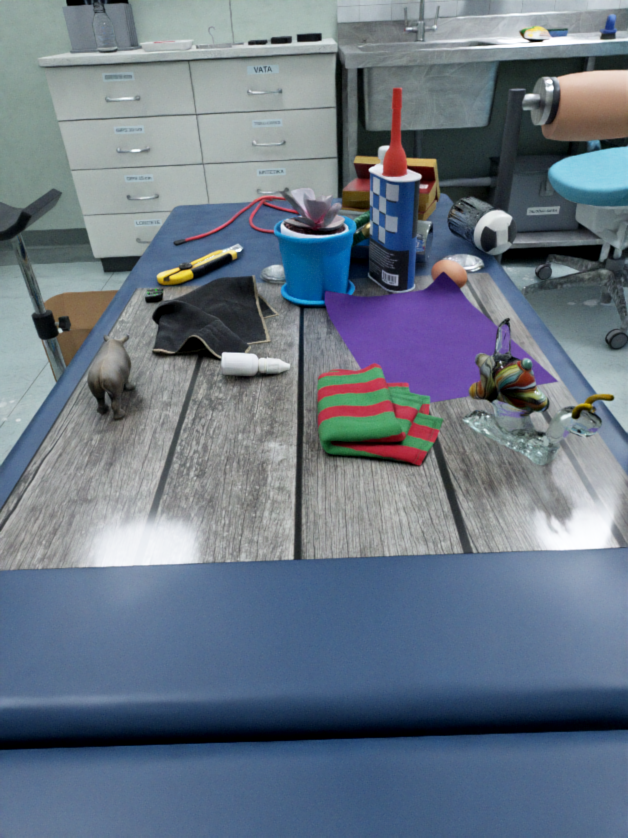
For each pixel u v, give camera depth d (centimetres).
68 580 46.5
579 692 37.6
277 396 67.3
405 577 45.3
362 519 50.6
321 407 62.3
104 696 38.5
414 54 223.5
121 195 267.6
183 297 86.5
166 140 254.5
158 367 74.1
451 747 35.1
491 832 31.2
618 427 60.2
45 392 201.3
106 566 47.5
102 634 42.3
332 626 42.0
